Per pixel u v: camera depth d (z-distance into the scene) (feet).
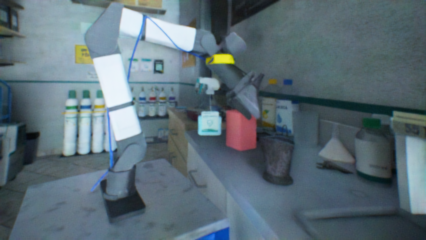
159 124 13.449
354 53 2.857
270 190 1.796
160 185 2.181
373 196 1.845
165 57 13.469
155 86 13.343
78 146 12.392
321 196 1.766
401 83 2.427
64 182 2.319
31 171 10.206
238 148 2.684
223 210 2.143
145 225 1.641
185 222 1.663
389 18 2.543
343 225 1.441
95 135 12.072
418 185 1.687
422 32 2.302
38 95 11.909
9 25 10.738
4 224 6.896
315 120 3.224
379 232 1.422
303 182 1.966
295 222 1.442
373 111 2.655
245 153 2.607
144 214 1.758
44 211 1.876
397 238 1.395
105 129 12.695
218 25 14.322
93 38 1.776
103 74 1.858
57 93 12.099
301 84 3.652
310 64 3.485
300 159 2.499
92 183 2.266
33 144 10.977
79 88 12.335
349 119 2.906
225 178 1.993
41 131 11.977
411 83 2.358
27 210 1.910
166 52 13.480
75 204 1.934
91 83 12.471
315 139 3.230
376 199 1.806
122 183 1.910
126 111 1.927
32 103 11.859
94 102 12.159
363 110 2.752
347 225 1.445
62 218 1.773
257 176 2.025
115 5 1.823
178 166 4.525
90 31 1.769
